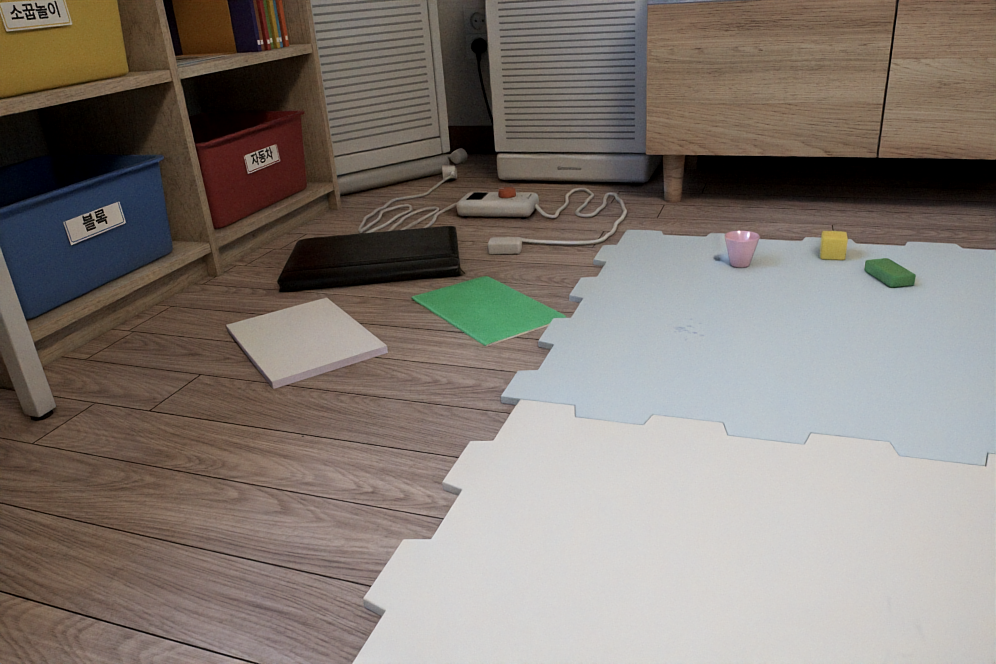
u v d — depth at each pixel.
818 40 1.251
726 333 0.928
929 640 0.494
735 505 0.633
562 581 0.567
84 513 0.697
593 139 1.600
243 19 1.335
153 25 1.106
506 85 1.613
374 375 0.910
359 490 0.704
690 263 1.153
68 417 0.864
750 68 1.303
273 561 0.622
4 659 0.543
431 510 0.670
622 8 1.474
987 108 1.211
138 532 0.667
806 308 0.979
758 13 1.263
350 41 1.594
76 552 0.647
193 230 1.244
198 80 1.579
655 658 0.498
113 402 0.890
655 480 0.672
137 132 1.198
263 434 0.804
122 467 0.763
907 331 0.901
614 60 1.519
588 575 0.571
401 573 0.586
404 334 1.011
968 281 1.025
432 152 1.791
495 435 0.774
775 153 1.347
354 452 0.762
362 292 1.160
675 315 0.986
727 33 1.292
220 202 1.294
